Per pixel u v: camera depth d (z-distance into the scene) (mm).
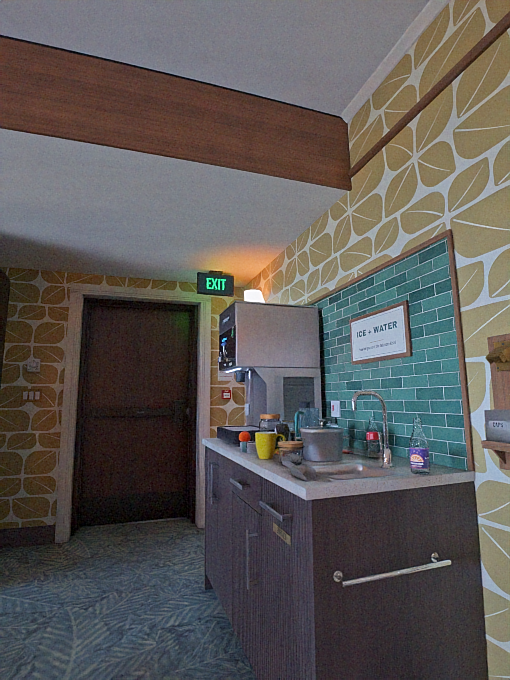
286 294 2919
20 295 3303
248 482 1634
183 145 1822
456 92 1433
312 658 1038
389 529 1157
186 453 3878
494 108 1275
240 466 1751
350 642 1063
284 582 1243
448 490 1249
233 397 3778
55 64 1681
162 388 3901
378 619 1101
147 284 3676
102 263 3250
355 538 1117
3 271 3142
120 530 3410
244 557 1644
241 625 1640
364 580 1049
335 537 1097
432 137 1547
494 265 1261
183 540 3167
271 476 1332
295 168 2008
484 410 1180
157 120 1798
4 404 3138
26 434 3157
